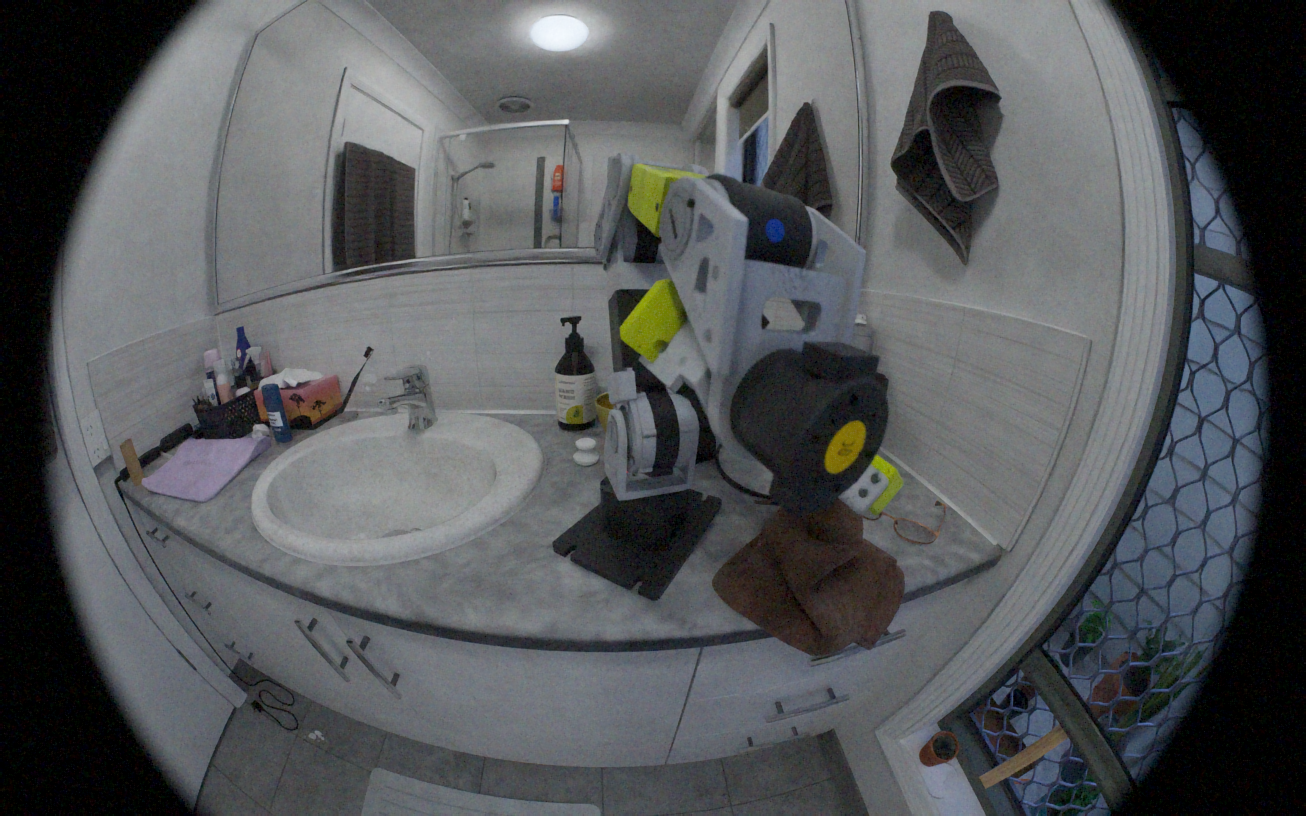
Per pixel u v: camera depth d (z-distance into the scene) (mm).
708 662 328
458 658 301
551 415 693
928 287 473
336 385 614
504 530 366
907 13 274
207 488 267
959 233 352
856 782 424
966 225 343
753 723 443
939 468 453
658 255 318
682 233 149
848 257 145
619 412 315
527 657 301
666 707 373
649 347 198
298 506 392
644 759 489
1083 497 195
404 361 631
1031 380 285
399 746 486
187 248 316
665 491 344
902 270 532
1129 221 98
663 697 358
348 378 626
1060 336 235
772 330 153
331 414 598
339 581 244
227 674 316
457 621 246
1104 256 152
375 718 418
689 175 208
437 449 546
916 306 499
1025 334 289
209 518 232
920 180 388
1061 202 190
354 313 577
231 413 419
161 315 276
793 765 557
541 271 602
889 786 334
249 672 407
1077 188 159
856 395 113
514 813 410
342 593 234
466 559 316
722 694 370
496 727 392
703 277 146
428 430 556
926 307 475
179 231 267
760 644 324
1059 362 240
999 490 331
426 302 595
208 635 312
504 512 384
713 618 275
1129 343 136
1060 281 226
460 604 261
